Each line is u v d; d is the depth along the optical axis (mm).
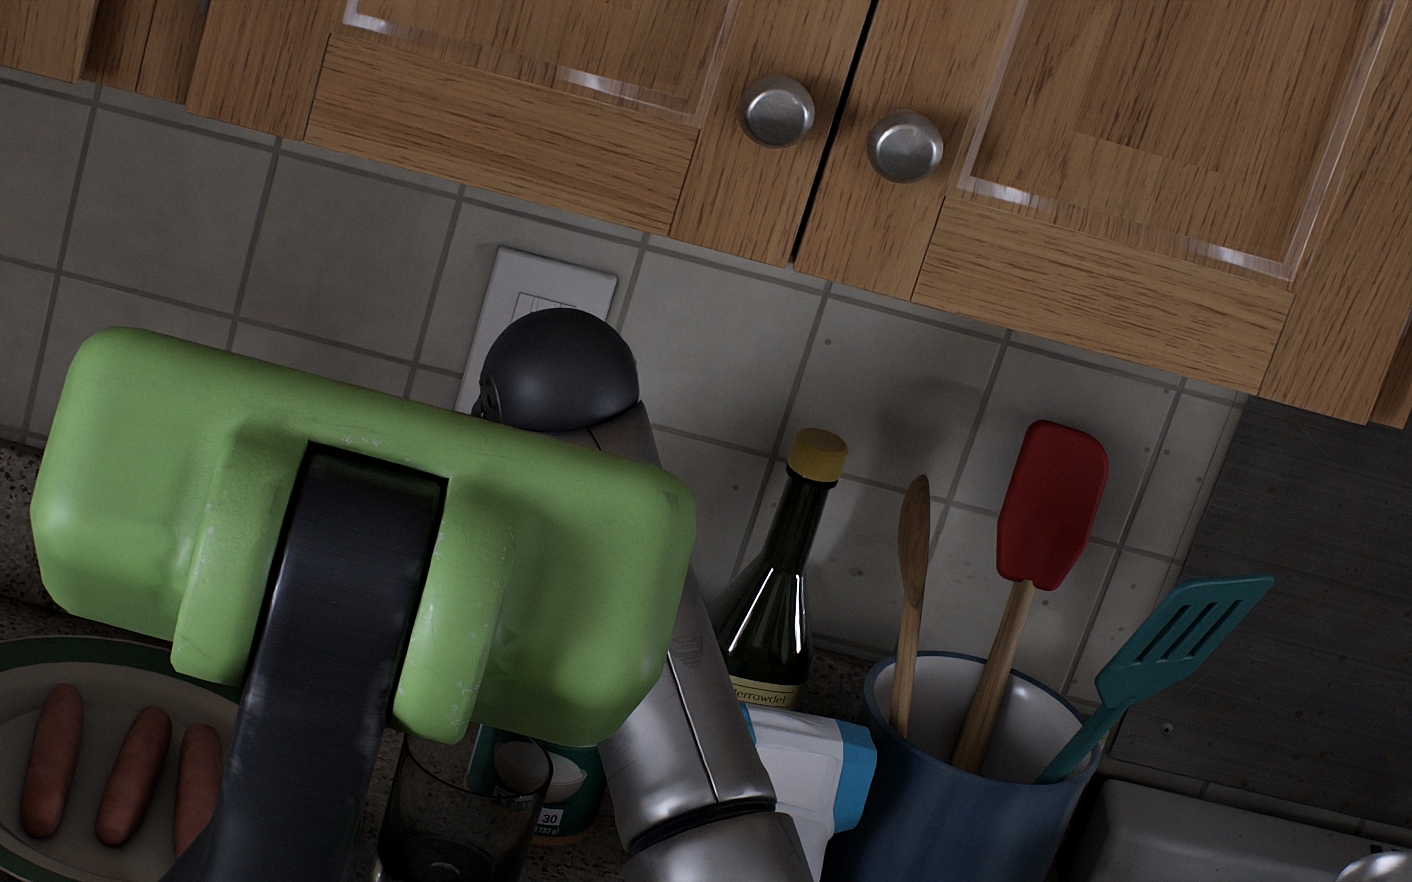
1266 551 1920
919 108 1467
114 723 1838
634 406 1496
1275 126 1472
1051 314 1512
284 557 843
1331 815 2007
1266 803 2003
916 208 1489
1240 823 1967
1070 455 1862
